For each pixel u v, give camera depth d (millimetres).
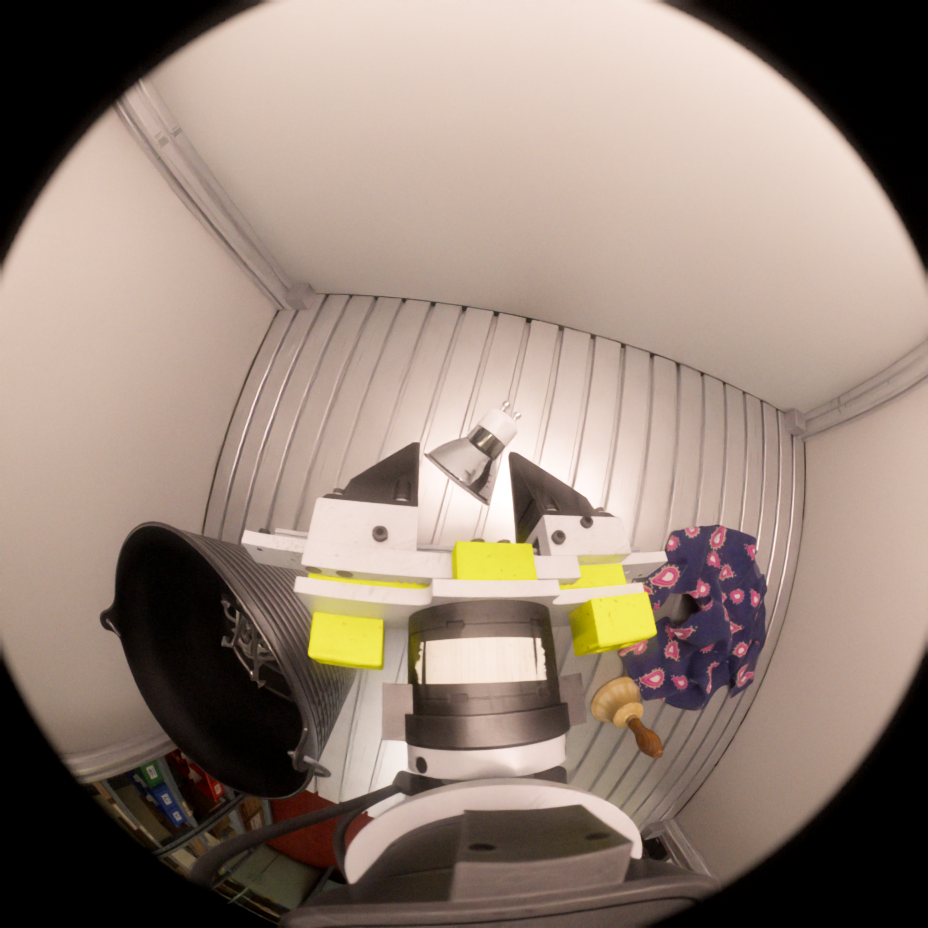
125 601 229
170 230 220
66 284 91
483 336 472
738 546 370
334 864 779
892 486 132
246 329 459
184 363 349
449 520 426
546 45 71
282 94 117
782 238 144
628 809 288
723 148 100
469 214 298
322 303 518
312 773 170
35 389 91
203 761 173
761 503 390
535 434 438
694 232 213
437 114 168
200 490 439
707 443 415
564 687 102
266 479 457
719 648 314
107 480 240
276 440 468
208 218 264
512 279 396
